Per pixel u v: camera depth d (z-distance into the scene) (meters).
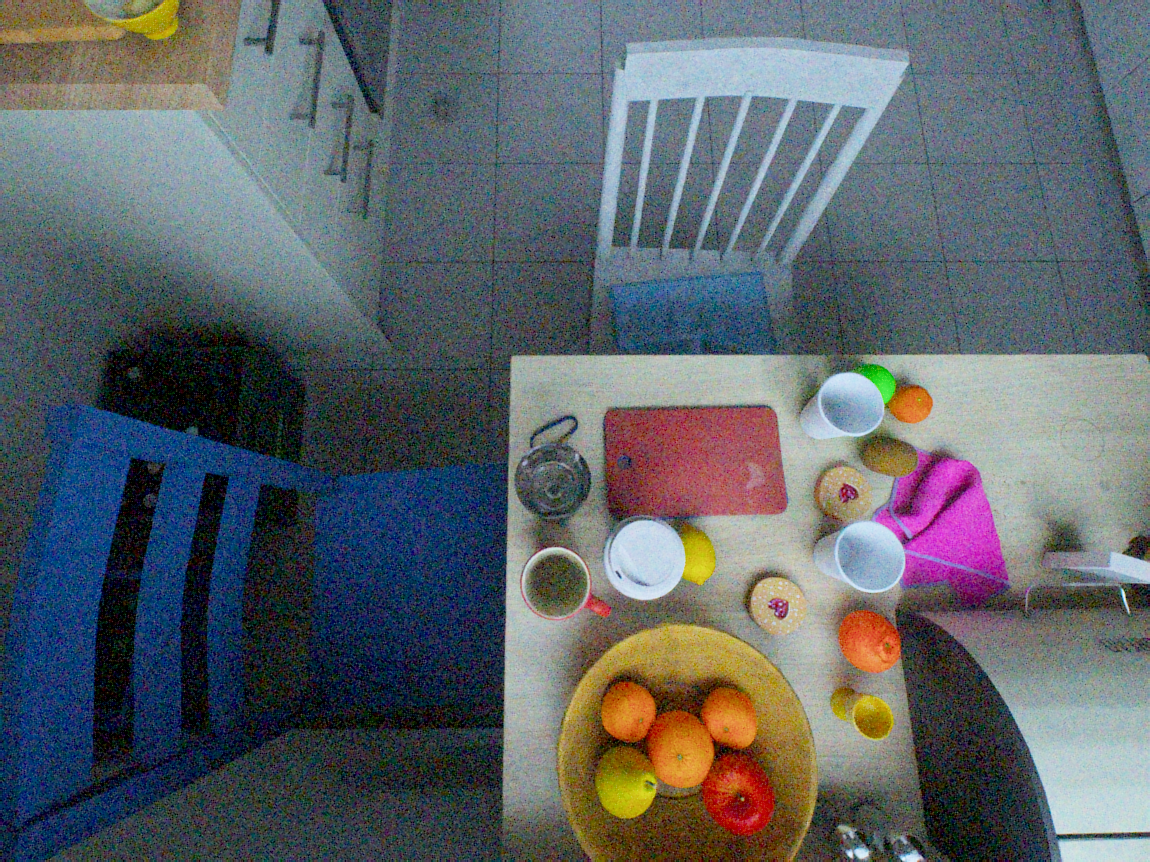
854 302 1.598
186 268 1.096
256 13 0.856
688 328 1.088
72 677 0.535
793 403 0.761
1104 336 1.577
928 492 0.709
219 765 0.685
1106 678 0.559
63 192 0.868
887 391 0.708
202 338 1.445
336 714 1.353
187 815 0.853
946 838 0.611
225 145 0.776
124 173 0.826
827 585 0.708
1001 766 0.532
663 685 0.671
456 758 1.092
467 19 1.816
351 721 1.293
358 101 1.289
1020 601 0.704
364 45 1.268
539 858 0.639
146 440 0.615
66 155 0.788
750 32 1.808
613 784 0.576
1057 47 1.792
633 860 0.590
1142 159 1.471
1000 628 0.626
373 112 1.392
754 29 1.810
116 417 0.579
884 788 0.657
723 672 0.656
